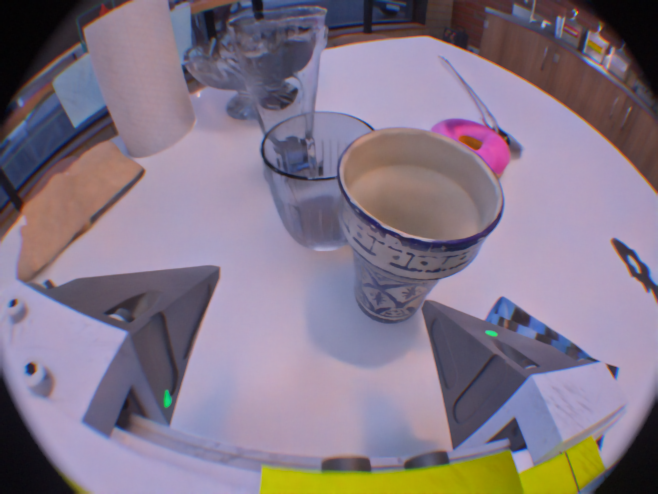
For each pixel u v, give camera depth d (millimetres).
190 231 260
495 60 1350
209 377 184
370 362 193
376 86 433
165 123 319
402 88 432
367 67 489
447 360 89
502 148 280
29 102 373
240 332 205
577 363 58
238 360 193
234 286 227
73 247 251
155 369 51
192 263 239
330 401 177
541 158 337
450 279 229
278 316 213
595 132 438
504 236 255
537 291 219
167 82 285
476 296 220
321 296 223
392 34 1596
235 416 169
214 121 378
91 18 514
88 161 259
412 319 211
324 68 484
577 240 252
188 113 351
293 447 158
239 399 176
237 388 181
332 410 174
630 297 203
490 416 58
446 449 153
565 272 229
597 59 816
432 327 105
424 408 172
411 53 565
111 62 208
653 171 751
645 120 660
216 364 190
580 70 897
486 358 68
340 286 227
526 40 1072
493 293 221
